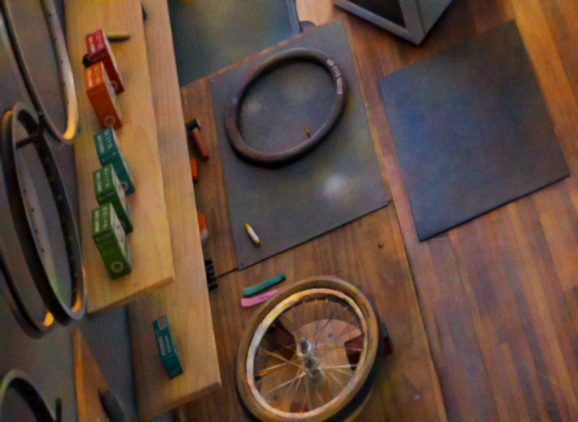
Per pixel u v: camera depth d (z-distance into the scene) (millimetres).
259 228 4106
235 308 3981
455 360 4767
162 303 3562
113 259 3184
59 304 2523
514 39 5447
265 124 4319
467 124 5292
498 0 5591
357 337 3719
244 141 4308
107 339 3317
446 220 5085
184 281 3578
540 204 5001
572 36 5372
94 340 3199
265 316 3795
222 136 4348
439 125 5331
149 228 3267
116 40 3652
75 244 2736
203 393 3391
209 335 3462
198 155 4341
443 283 4950
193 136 4354
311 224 4054
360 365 3620
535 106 5237
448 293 4921
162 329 3426
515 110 5258
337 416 3559
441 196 5149
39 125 2491
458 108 5348
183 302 3542
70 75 3175
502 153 5168
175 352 3390
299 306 3916
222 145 4328
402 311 3801
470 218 5057
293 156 4188
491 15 5559
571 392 4564
